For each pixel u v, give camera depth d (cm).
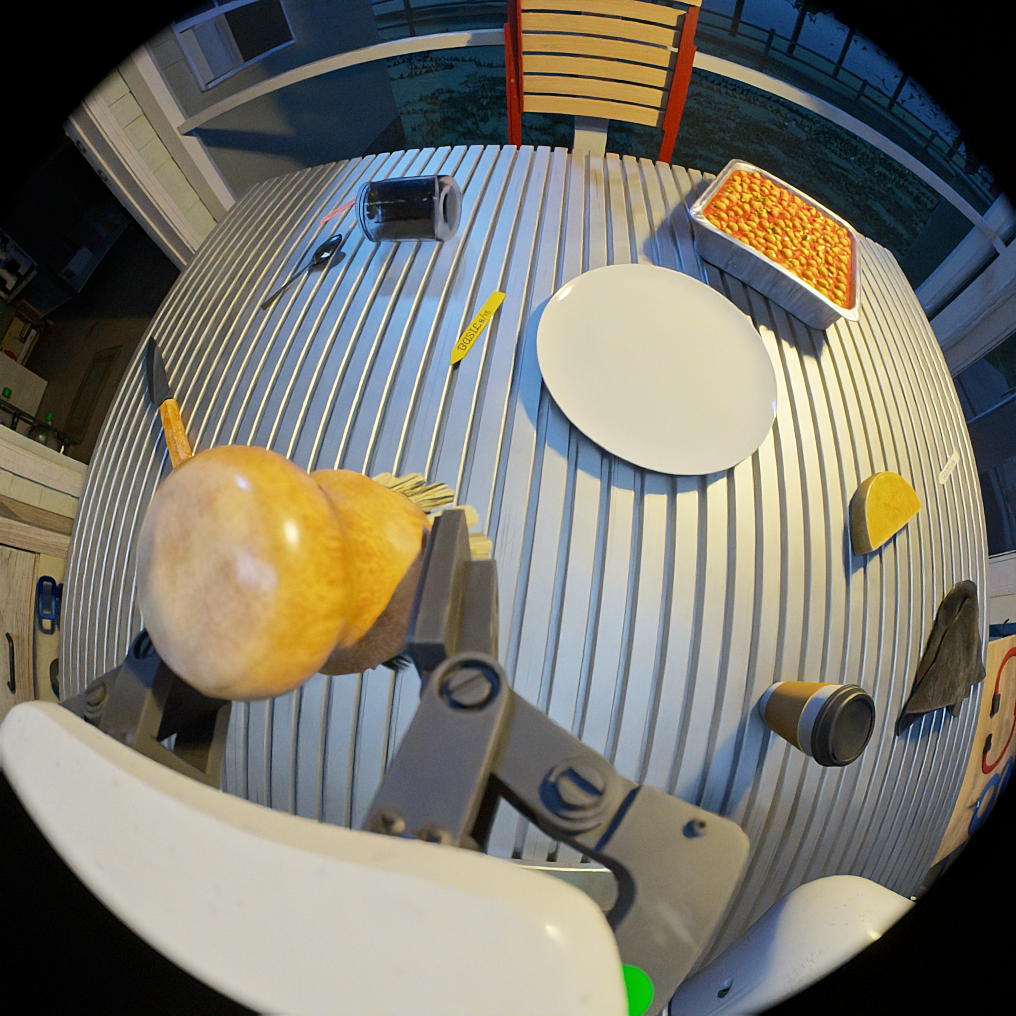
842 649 28.0
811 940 5.3
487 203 45.6
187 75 45.5
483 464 34.2
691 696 27.8
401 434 35.4
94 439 125.5
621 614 30.0
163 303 46.2
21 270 89.7
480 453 34.5
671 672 28.3
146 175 57.4
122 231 163.3
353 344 39.6
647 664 28.7
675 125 59.2
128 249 187.6
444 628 5.7
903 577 28.5
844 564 29.7
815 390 35.3
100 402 132.5
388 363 37.8
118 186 53.1
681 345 36.2
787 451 33.3
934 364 36.9
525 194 47.8
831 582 29.4
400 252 43.1
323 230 46.4
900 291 41.4
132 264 175.0
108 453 37.7
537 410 35.5
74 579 32.3
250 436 36.4
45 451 60.6
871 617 27.8
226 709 6.4
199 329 42.5
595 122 67.8
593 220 43.7
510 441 34.8
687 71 44.3
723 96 257.0
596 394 34.8
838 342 37.4
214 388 38.8
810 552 30.4
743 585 30.0
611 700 28.0
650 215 45.1
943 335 71.4
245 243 48.1
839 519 31.0
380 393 36.8
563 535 33.3
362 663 7.4
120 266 179.4
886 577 28.7
